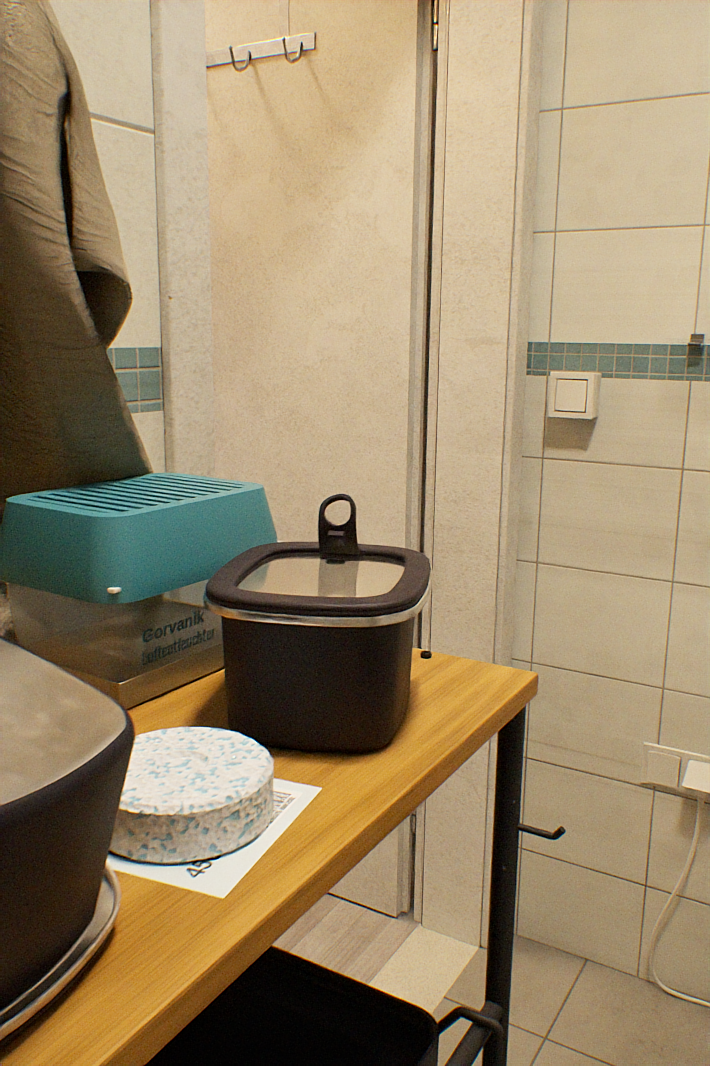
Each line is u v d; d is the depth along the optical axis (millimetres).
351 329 1770
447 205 1635
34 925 326
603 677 1731
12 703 347
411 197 1659
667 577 1637
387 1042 751
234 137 1826
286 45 1726
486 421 1672
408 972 1815
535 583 1767
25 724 337
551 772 1822
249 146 1812
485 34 1547
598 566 1697
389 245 1698
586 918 1842
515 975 1809
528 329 1683
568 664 1763
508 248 1593
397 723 573
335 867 450
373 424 1783
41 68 596
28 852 306
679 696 1665
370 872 1988
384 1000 760
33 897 319
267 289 1851
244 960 390
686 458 1583
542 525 1738
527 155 1564
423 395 1760
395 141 1655
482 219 1607
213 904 408
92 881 362
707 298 1520
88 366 649
